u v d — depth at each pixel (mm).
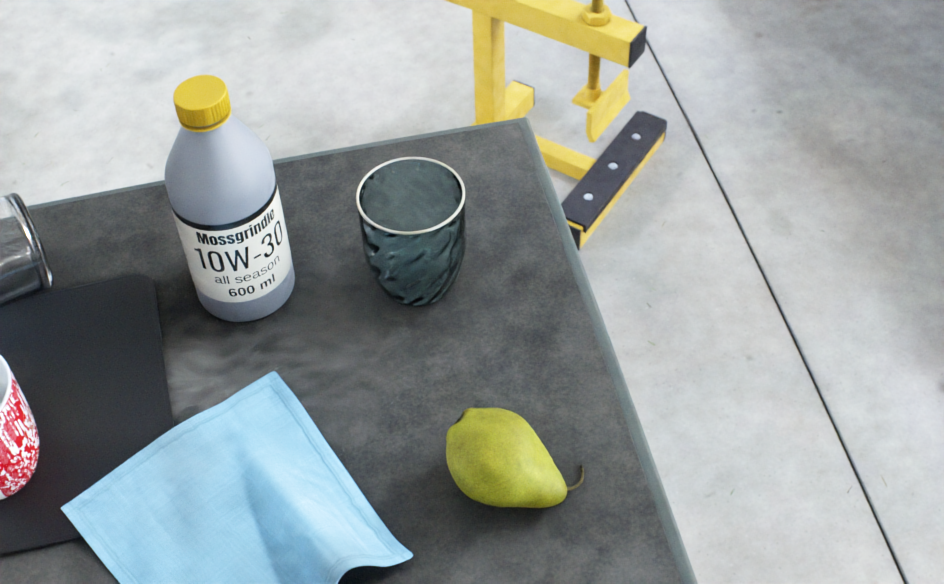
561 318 957
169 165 865
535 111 2308
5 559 828
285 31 2490
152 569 818
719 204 2142
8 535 835
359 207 898
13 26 2546
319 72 2400
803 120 2281
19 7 2591
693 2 2523
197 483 860
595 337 945
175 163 857
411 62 2411
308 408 908
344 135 2278
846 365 1909
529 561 823
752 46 2426
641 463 875
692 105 2311
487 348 940
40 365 933
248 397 909
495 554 827
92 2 2588
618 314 1988
